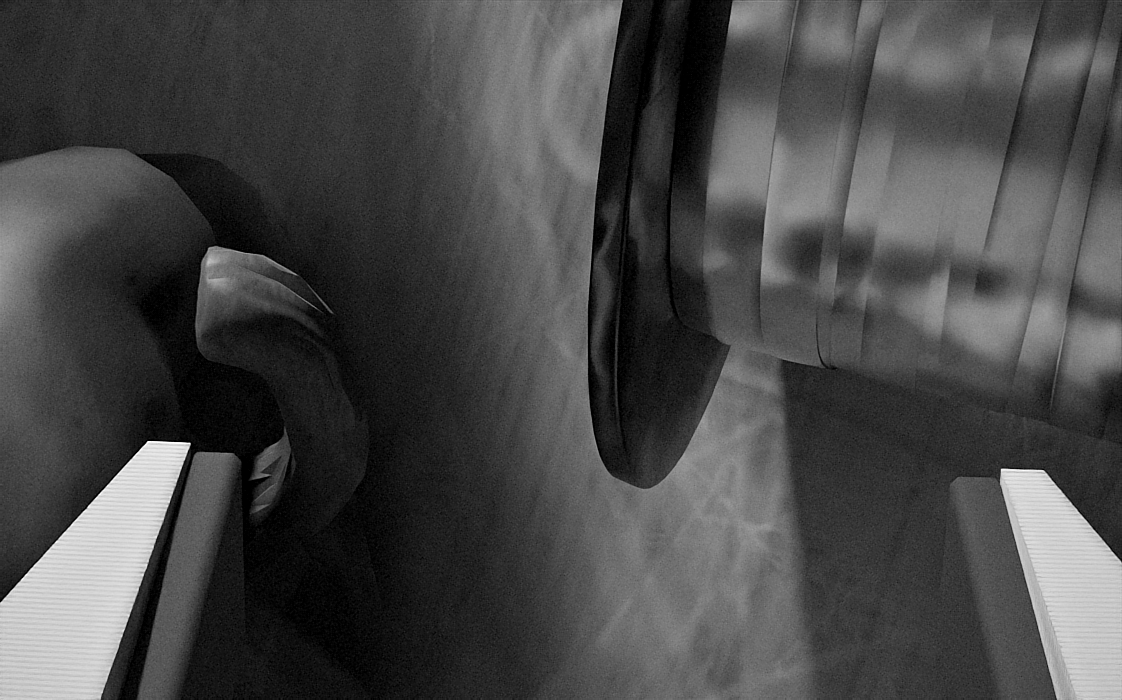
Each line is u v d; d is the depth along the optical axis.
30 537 0.238
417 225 0.309
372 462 0.308
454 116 0.309
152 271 0.251
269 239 0.277
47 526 0.238
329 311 0.238
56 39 0.319
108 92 0.317
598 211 0.221
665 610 0.301
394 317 0.309
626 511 0.303
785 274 0.236
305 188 0.312
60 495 0.238
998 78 0.222
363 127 0.311
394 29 0.311
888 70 0.224
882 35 0.224
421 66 0.310
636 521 0.302
